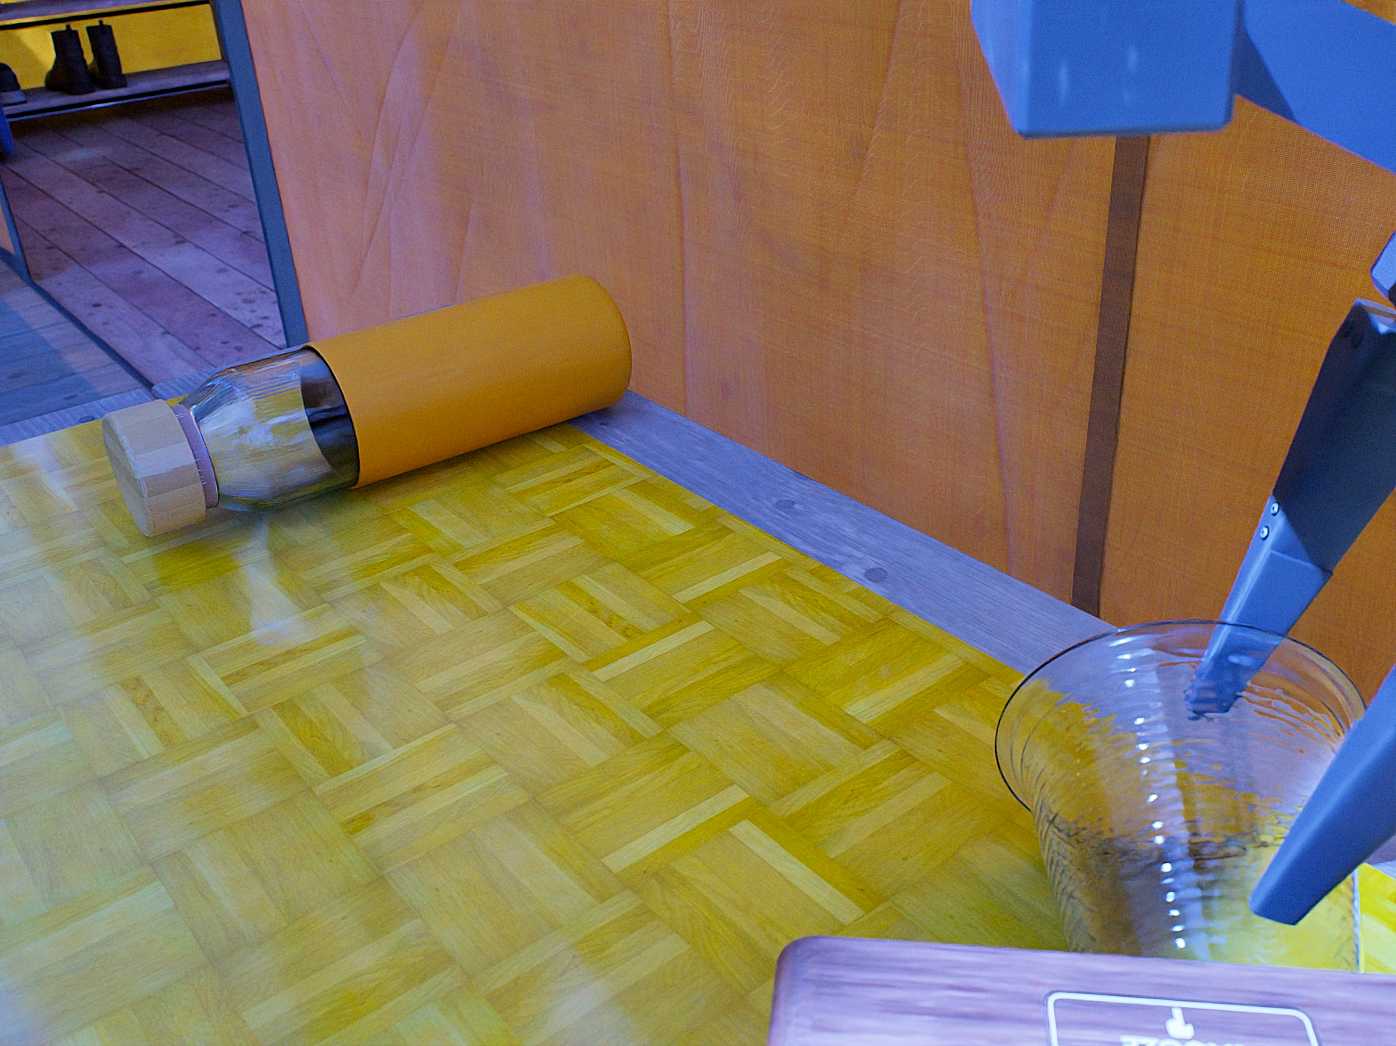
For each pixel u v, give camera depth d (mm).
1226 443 603
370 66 1175
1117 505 664
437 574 546
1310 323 551
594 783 425
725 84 796
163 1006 354
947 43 651
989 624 496
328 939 372
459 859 398
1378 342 295
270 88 1378
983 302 689
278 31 1312
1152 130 188
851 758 430
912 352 743
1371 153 232
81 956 371
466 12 1013
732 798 416
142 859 404
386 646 501
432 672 484
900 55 678
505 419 624
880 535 559
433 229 1181
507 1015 346
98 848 410
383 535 578
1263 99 229
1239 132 548
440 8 1040
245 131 1472
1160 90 185
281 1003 353
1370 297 529
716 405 917
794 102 753
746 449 639
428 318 615
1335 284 538
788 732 444
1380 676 582
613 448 647
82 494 627
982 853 389
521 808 417
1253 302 568
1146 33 182
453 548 565
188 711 470
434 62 1076
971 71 645
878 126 706
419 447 603
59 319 2585
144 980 362
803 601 514
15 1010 355
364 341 595
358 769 437
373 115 1205
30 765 448
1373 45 224
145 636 515
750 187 809
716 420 923
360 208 1297
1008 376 692
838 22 705
